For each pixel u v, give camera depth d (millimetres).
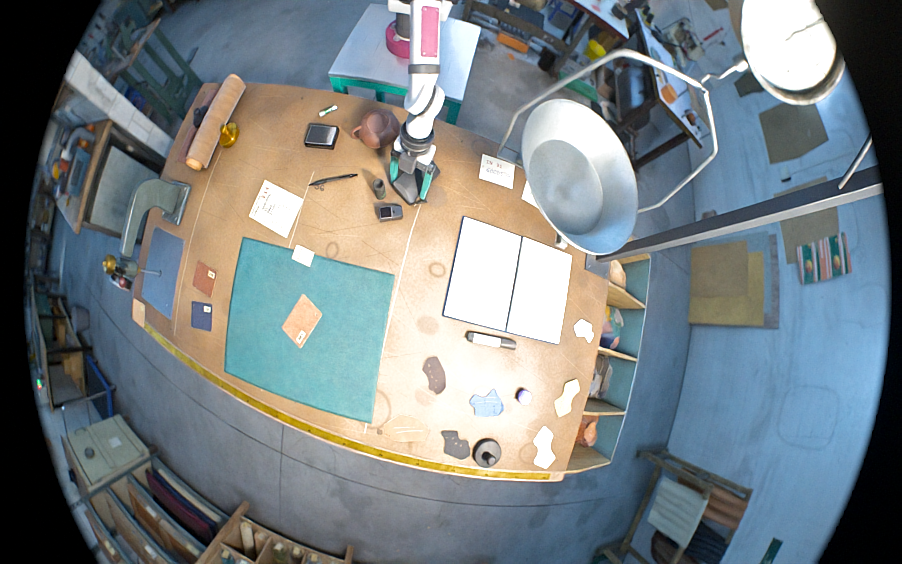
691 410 1707
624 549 1512
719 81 1503
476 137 672
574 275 704
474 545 1420
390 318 599
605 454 930
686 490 1146
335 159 593
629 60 2104
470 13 1603
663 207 1959
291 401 535
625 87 1446
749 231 1365
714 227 324
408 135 440
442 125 655
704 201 1980
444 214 640
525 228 681
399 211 598
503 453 632
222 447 1119
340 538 1244
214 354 492
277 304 543
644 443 1765
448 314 619
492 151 678
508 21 1429
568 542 1566
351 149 603
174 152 467
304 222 570
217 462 1091
